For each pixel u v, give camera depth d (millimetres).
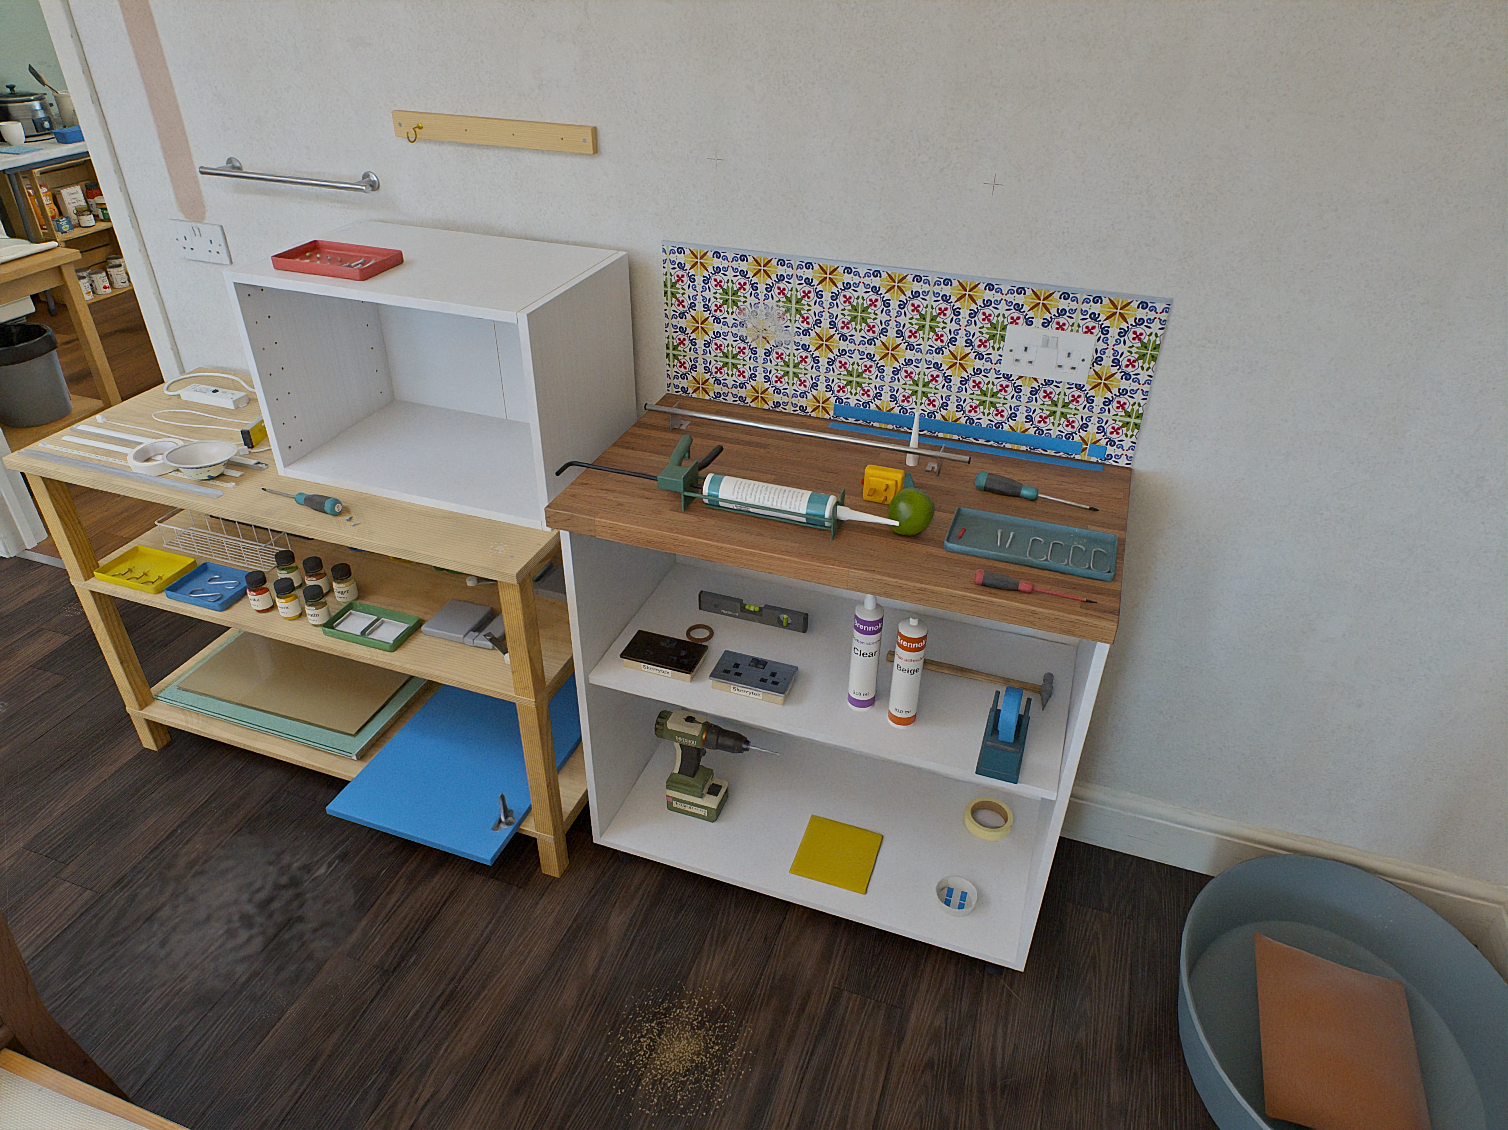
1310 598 1792
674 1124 1712
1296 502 1713
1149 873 2173
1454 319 1494
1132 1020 1884
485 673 1928
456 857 2184
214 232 2194
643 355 1999
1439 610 1725
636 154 1789
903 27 1541
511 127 1824
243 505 1856
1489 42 1318
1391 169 1425
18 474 3118
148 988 1912
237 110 2023
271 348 1853
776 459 1782
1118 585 1463
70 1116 968
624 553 1932
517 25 1741
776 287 1821
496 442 2046
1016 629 2004
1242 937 2023
